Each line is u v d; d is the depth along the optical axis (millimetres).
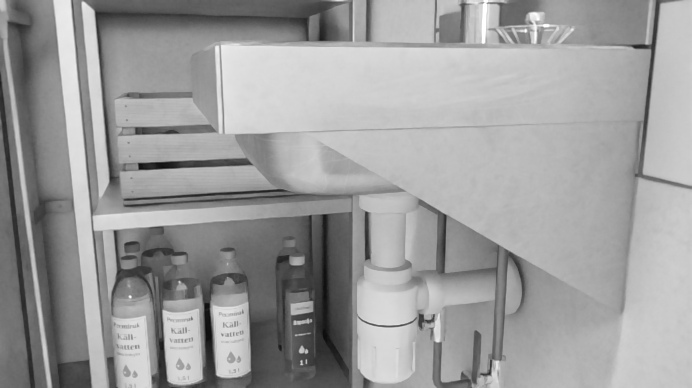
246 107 402
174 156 1138
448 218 884
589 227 513
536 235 498
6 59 936
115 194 1250
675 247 485
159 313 1441
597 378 586
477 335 645
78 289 1478
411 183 455
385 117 433
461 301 703
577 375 616
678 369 489
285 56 403
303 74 409
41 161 1395
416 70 433
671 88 476
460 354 874
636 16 496
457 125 452
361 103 426
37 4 1328
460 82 445
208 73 457
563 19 587
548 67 465
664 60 481
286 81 407
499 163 474
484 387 809
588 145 496
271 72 403
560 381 645
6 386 1030
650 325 516
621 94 490
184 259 1220
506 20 684
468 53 442
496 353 655
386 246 658
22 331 1155
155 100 1108
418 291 682
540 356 678
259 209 1159
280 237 1606
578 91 477
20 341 1136
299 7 1235
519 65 457
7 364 1044
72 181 1048
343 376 1343
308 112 416
